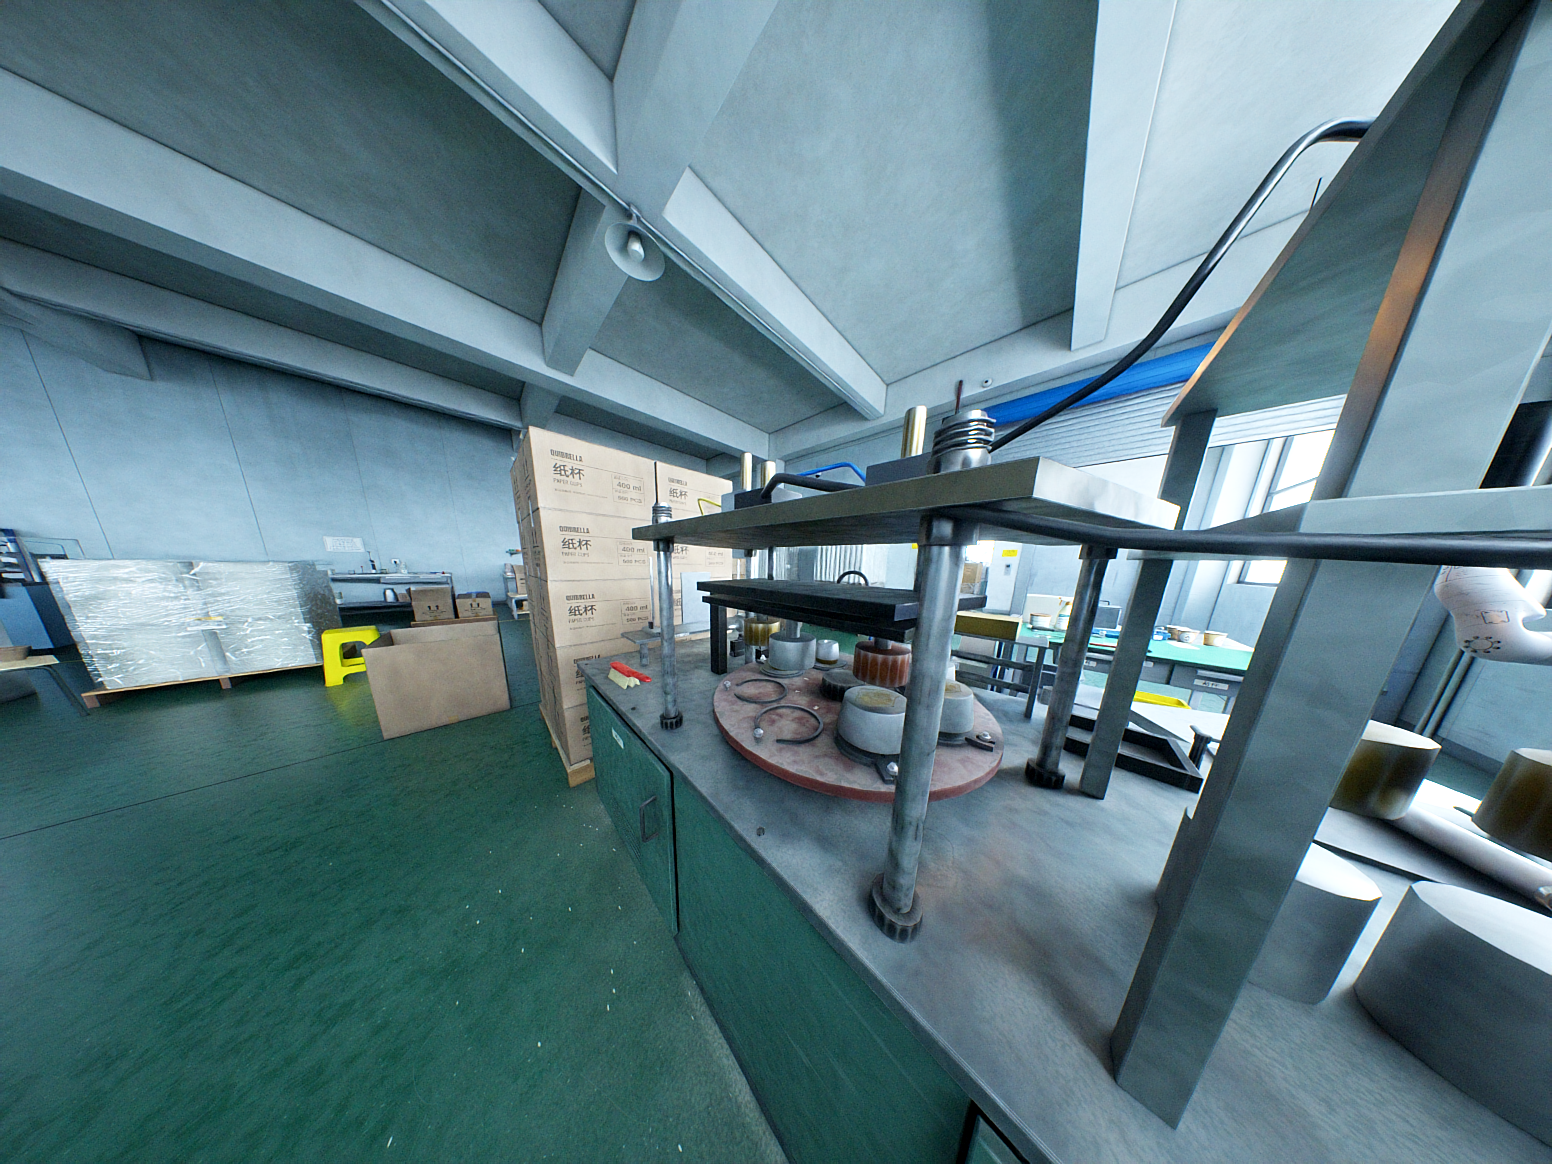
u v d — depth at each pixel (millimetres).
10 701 2161
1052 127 1929
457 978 800
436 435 5985
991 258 2753
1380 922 367
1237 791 188
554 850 1156
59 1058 660
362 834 1203
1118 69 1437
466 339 3255
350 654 3245
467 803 1366
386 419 5528
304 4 1558
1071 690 551
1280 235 2419
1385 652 152
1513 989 231
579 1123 599
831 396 5077
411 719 1879
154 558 4289
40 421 3700
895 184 2236
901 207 2378
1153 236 2541
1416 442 142
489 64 1466
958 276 2931
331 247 2619
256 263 2403
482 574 6782
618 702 884
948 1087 287
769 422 6070
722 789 556
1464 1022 246
